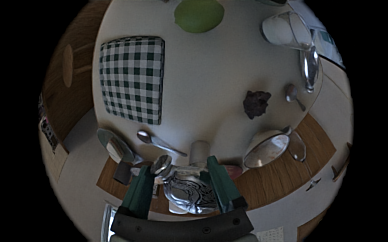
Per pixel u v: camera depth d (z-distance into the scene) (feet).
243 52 0.446
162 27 0.369
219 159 1.073
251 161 0.881
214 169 0.314
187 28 0.297
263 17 0.267
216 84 0.581
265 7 0.204
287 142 0.639
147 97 0.624
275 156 0.789
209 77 0.557
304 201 0.658
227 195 0.203
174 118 0.743
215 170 0.309
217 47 0.446
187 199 0.336
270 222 1.131
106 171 2.130
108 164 2.345
